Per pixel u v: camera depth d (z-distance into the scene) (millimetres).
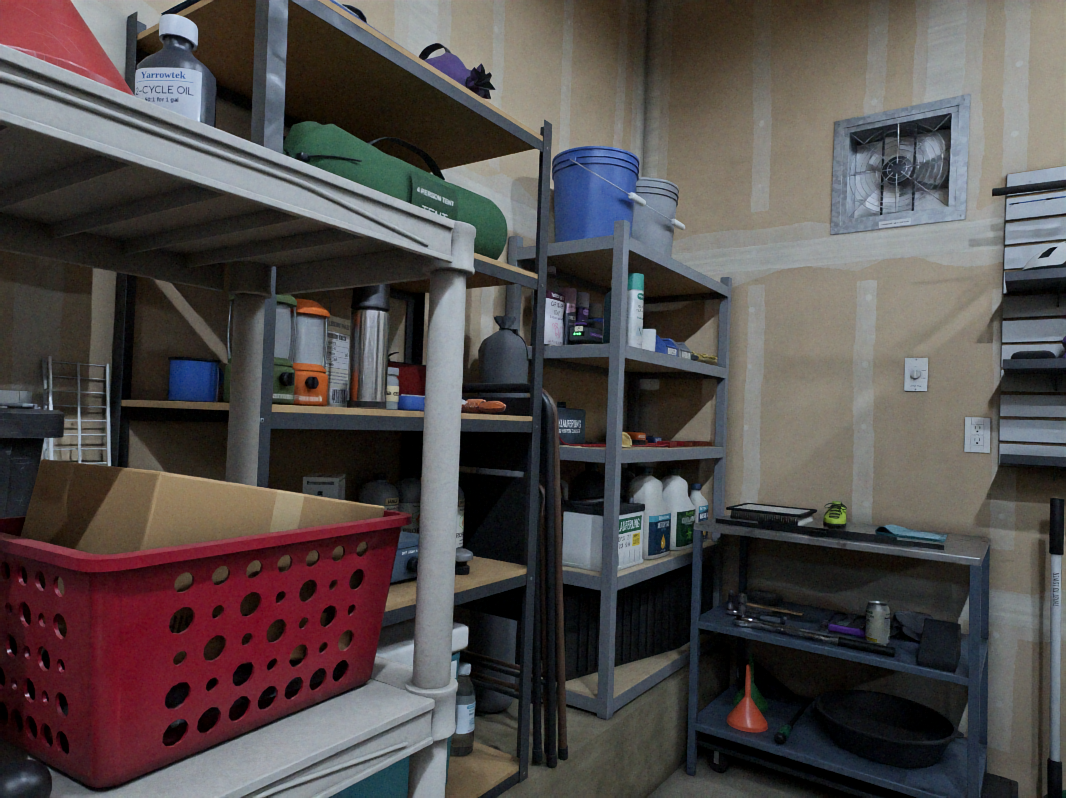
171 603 450
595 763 1929
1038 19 2322
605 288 2837
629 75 2987
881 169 2565
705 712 2437
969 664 1922
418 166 1908
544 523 1746
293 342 1232
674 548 2539
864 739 2123
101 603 418
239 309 779
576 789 1849
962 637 2306
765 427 2755
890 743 2084
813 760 2134
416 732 576
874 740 2104
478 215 1565
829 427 2623
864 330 2570
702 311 2920
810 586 2640
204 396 1299
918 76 2508
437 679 605
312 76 1426
